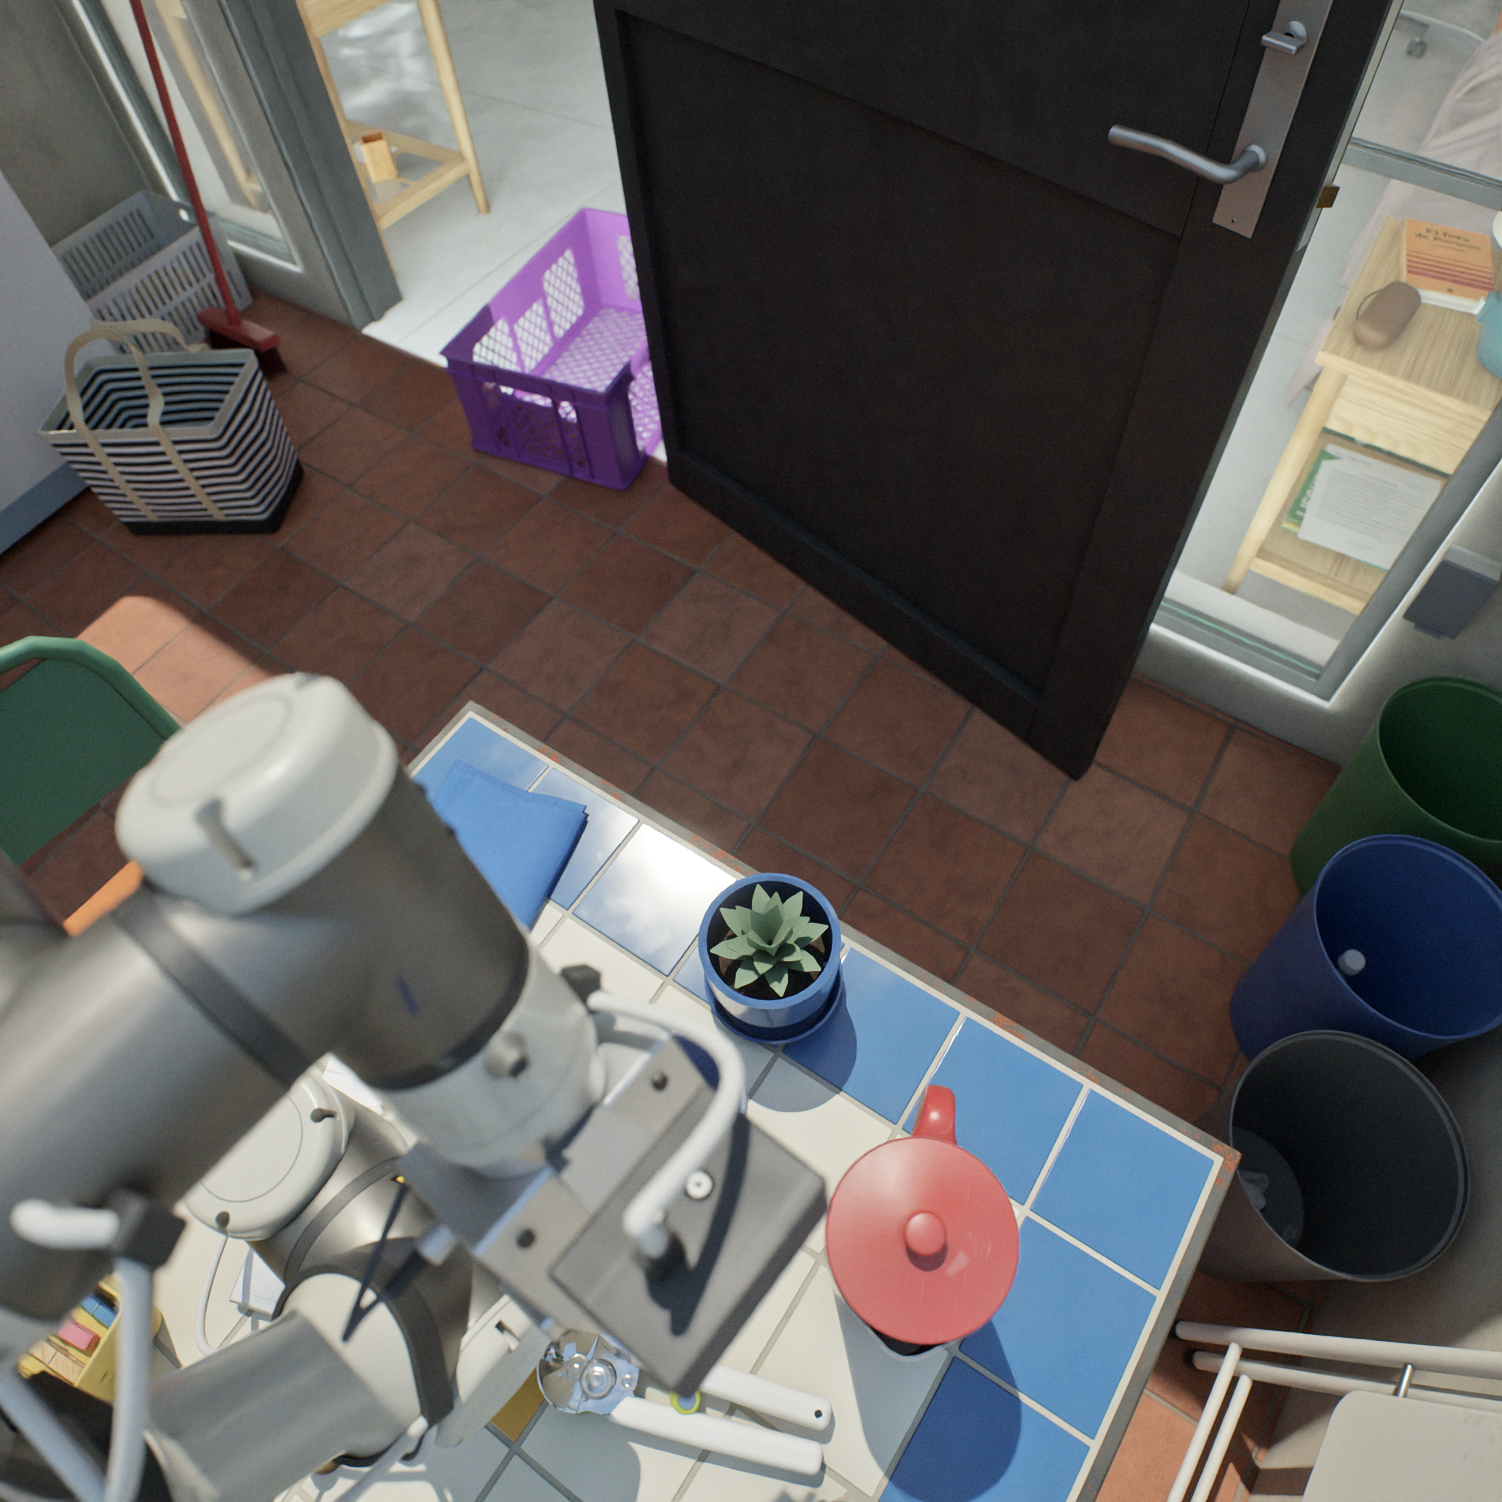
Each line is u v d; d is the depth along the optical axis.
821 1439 0.594
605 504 2.079
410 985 0.240
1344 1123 1.177
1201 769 1.669
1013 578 1.486
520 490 2.114
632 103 1.418
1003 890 1.567
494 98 3.166
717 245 1.506
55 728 0.904
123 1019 0.199
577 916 0.796
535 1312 0.328
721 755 1.728
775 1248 0.251
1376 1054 1.063
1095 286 1.065
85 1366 0.619
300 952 0.218
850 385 1.486
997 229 1.112
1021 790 1.663
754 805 1.671
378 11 3.669
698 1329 0.240
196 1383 0.358
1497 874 1.386
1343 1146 1.193
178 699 1.851
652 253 1.621
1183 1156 0.675
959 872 1.587
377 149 2.508
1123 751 1.695
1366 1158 1.152
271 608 1.964
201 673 1.883
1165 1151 0.678
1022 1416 0.596
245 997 0.211
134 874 1.057
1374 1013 1.076
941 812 1.647
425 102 3.182
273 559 2.039
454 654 1.876
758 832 1.644
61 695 0.899
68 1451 0.207
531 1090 0.274
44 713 0.894
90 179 2.404
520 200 2.783
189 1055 0.203
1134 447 1.139
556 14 3.537
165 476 1.911
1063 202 1.028
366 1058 0.248
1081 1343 0.616
